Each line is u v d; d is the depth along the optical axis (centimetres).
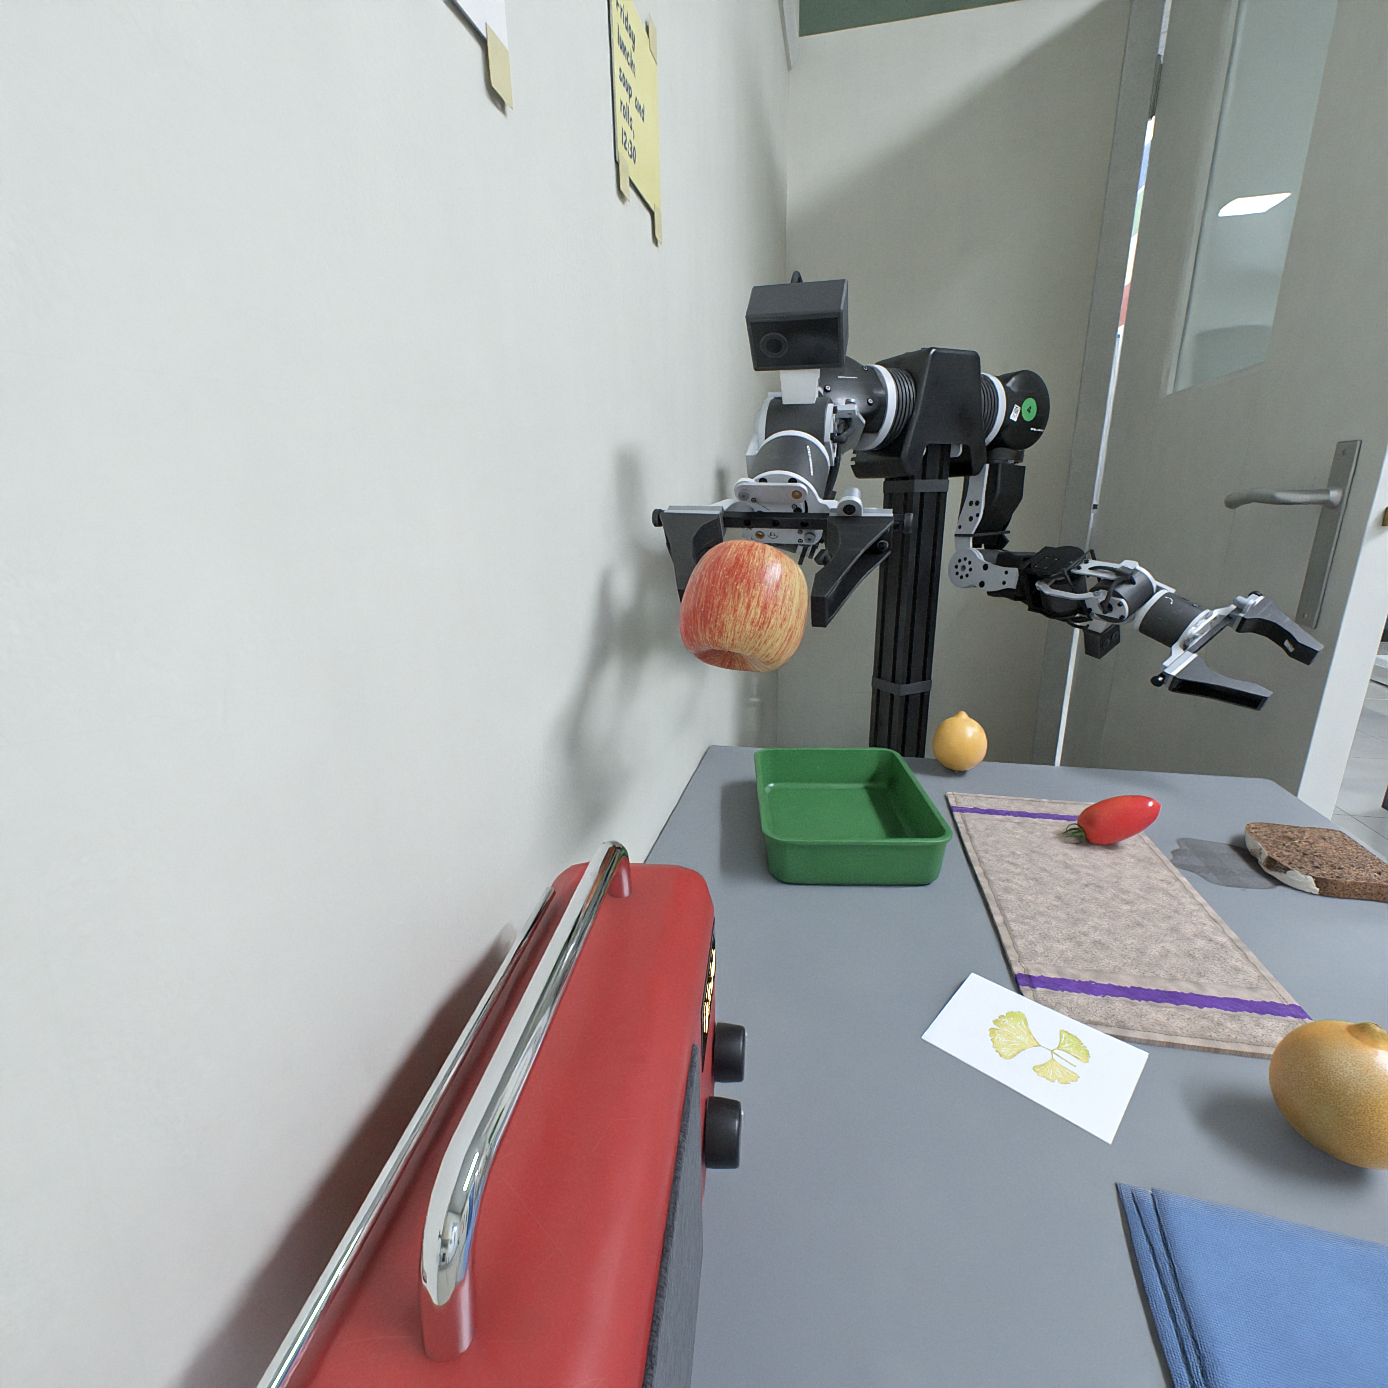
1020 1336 28.0
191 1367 20.1
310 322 22.7
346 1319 15.6
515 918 39.5
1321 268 83.4
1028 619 176.4
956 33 146.4
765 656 37.9
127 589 17.3
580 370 45.2
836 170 158.1
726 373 96.4
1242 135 108.4
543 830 42.8
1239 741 95.5
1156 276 136.0
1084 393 158.6
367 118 24.9
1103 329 154.3
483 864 35.6
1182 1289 28.8
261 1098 22.2
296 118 21.8
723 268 90.9
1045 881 59.7
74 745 16.3
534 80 37.2
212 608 19.7
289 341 21.9
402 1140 19.2
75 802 16.4
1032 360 160.2
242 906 21.2
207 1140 20.3
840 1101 39.0
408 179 27.3
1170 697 118.3
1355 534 74.6
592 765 50.8
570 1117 20.5
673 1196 20.0
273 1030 22.6
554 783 44.1
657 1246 18.4
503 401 35.5
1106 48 141.7
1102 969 48.6
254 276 20.6
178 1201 19.5
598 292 47.7
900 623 97.4
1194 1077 40.1
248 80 20.1
